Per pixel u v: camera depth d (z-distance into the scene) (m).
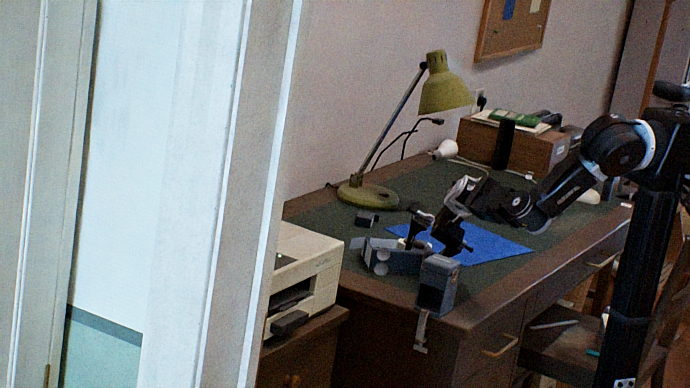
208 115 1.467
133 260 1.584
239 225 1.544
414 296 2.760
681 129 2.570
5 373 1.575
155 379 1.583
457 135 3.994
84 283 1.630
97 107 1.567
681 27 5.478
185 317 1.540
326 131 3.409
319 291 2.613
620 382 2.763
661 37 4.892
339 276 2.804
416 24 3.720
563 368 3.344
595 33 5.267
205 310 1.541
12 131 1.463
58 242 1.582
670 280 3.153
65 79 1.508
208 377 1.581
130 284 1.593
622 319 2.730
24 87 1.460
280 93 1.540
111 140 1.566
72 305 1.647
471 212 2.750
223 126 1.468
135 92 1.534
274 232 1.601
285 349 2.492
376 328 2.760
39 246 1.552
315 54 3.238
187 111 1.484
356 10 3.367
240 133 1.486
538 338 3.432
